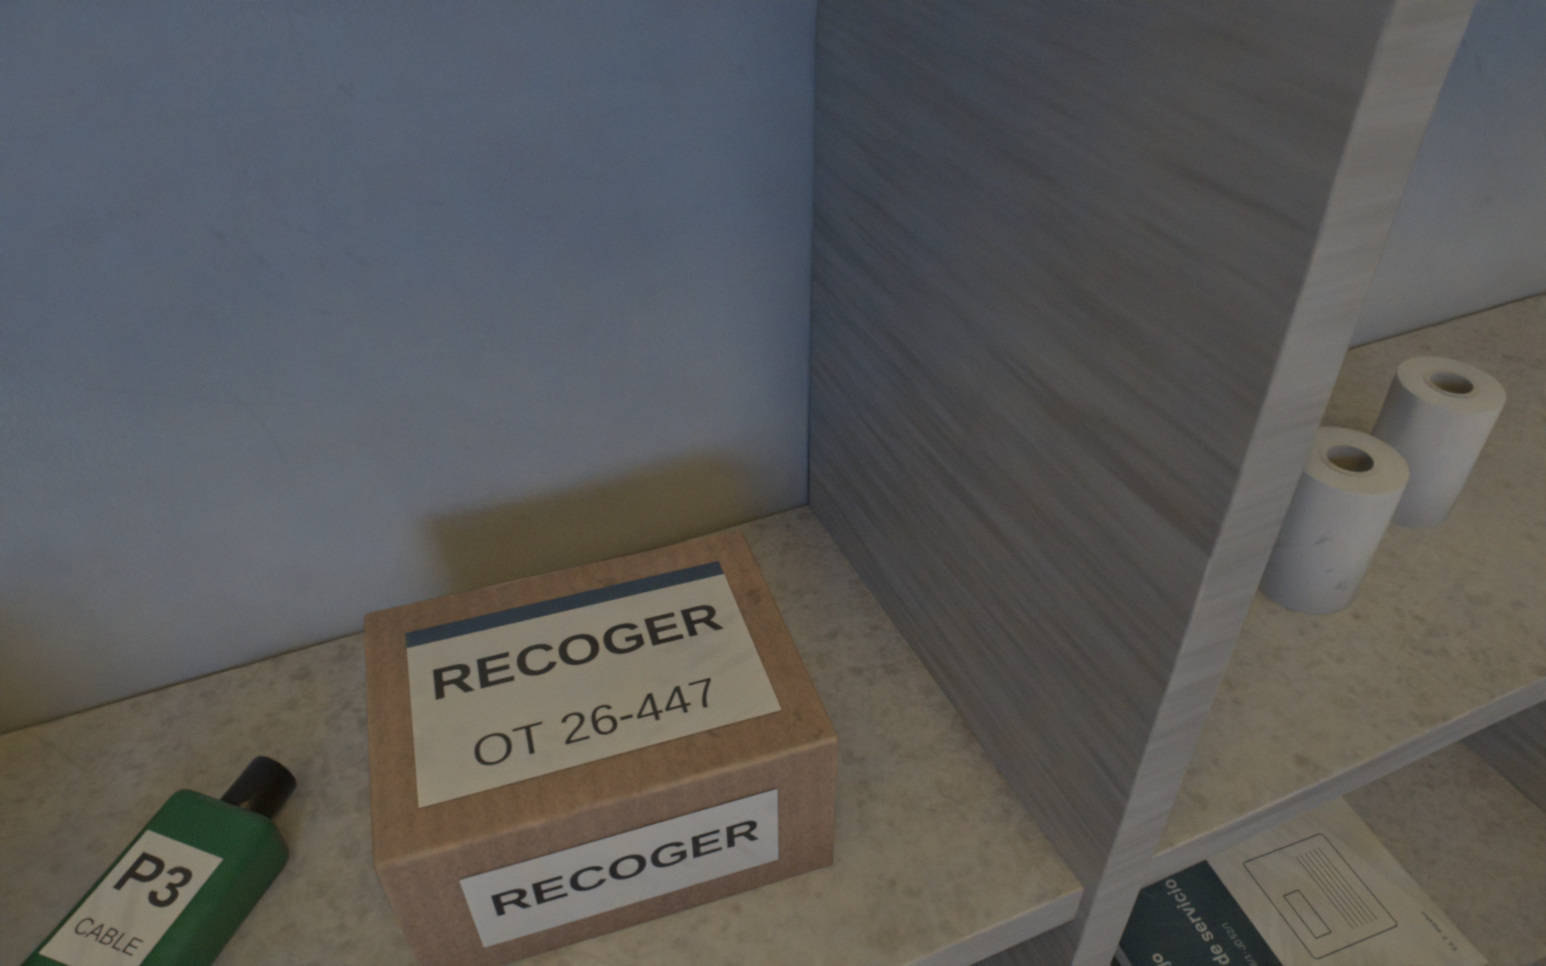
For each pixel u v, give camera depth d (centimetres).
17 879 31.6
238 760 35.0
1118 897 31.0
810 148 35.3
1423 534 42.4
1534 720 74.5
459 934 27.8
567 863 27.3
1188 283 20.6
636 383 38.0
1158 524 23.4
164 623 36.2
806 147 35.2
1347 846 70.9
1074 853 30.9
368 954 29.7
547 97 31.0
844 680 37.1
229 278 30.5
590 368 36.9
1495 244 53.5
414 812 26.3
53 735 35.9
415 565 38.9
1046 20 22.5
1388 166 17.1
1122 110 21.1
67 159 27.1
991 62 24.8
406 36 28.6
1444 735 35.7
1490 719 36.7
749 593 32.0
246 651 38.2
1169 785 27.8
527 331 35.1
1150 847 29.8
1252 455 20.4
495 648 30.4
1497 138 48.7
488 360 35.2
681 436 40.2
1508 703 36.5
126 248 28.9
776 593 40.6
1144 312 22.0
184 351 31.2
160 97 27.1
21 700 35.7
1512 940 68.3
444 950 28.0
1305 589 38.6
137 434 32.0
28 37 25.3
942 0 26.0
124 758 35.1
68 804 33.7
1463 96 46.1
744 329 38.4
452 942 27.9
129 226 28.6
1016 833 32.3
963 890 30.9
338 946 29.9
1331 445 37.6
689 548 33.7
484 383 35.6
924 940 29.7
